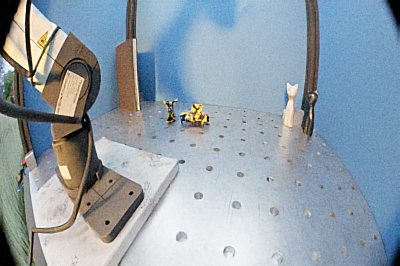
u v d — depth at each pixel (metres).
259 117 0.436
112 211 0.106
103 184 0.133
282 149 0.264
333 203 0.129
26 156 0.115
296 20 0.331
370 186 0.097
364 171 0.122
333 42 0.217
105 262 0.071
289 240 0.108
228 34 0.435
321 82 0.322
